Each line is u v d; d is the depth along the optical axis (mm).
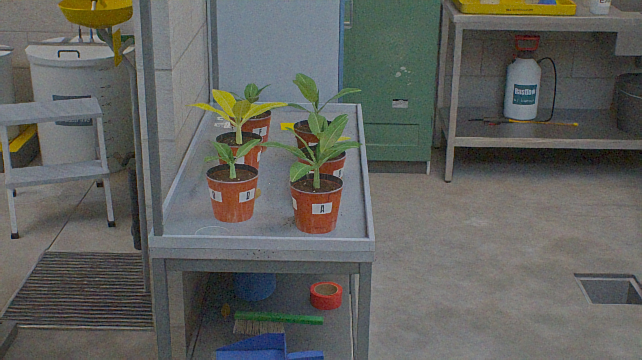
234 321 2826
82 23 2953
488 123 4634
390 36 4355
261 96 3252
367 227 2218
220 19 3149
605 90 4957
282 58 3198
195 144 2757
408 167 4652
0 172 4586
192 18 2837
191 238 2114
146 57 1951
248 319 2735
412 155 4584
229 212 2251
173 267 2158
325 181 2261
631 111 4490
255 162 2513
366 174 2519
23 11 4835
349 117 3122
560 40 4855
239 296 2963
